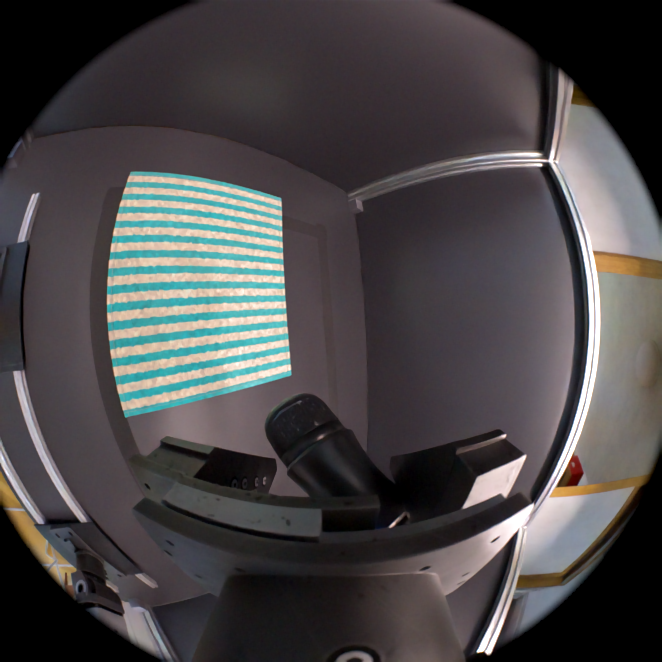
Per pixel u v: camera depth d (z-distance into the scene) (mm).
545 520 218
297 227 469
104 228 173
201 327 317
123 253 207
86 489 116
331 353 564
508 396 387
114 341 208
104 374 195
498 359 408
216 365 337
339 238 587
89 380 173
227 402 354
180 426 285
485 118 165
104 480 155
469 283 445
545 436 288
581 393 199
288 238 451
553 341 290
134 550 131
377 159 428
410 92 173
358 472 112
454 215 433
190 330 303
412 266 551
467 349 469
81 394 159
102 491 143
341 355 595
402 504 93
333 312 568
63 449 106
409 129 290
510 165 256
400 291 589
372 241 627
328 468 113
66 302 140
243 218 360
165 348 272
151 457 50
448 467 57
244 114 237
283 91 192
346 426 623
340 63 124
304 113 261
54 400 114
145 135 165
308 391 504
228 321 354
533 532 236
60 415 118
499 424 401
